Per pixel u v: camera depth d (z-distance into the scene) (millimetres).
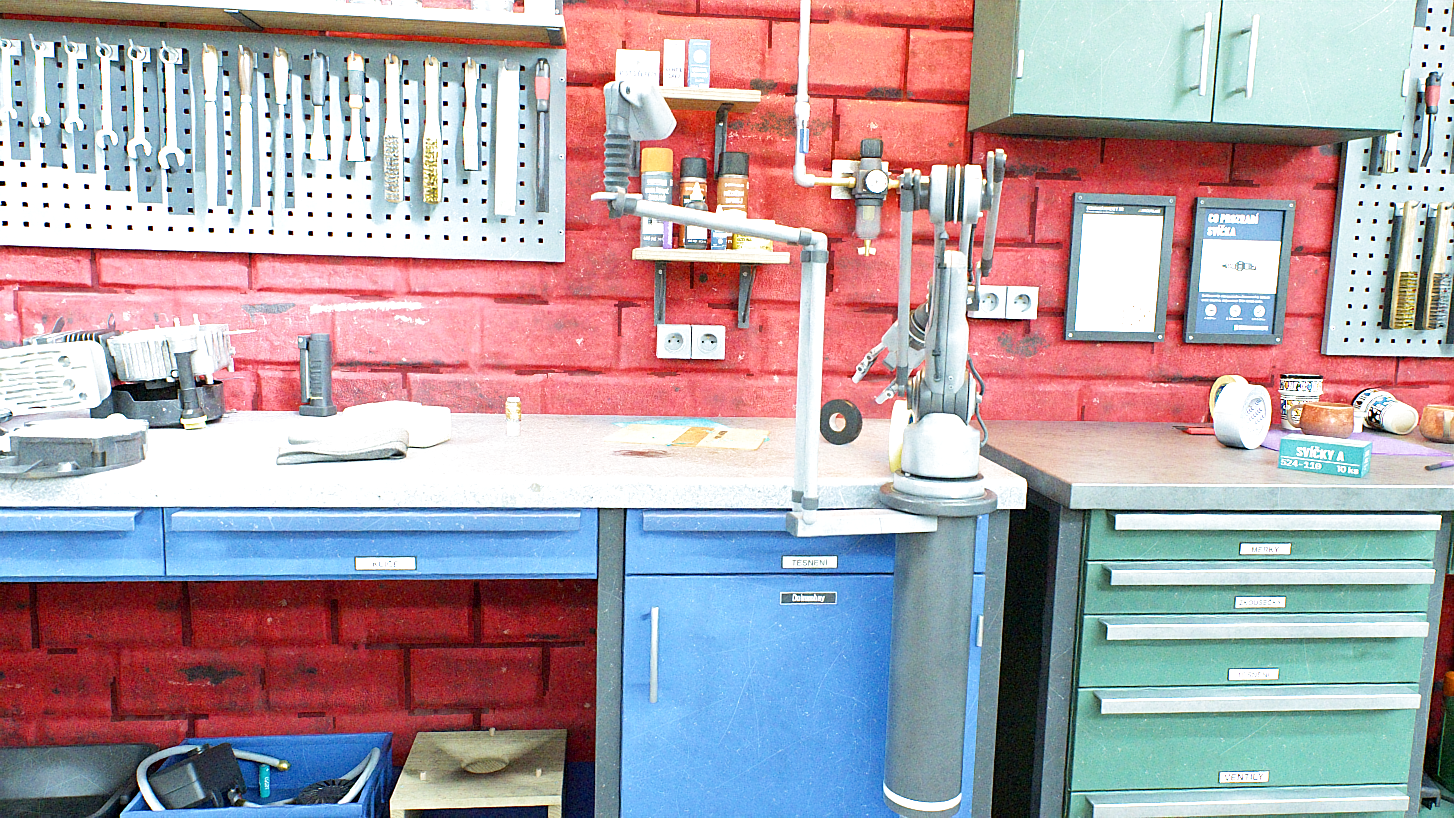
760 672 1690
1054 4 2013
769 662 1690
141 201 2108
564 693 2360
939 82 2278
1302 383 2306
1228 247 2380
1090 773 1769
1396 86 2109
